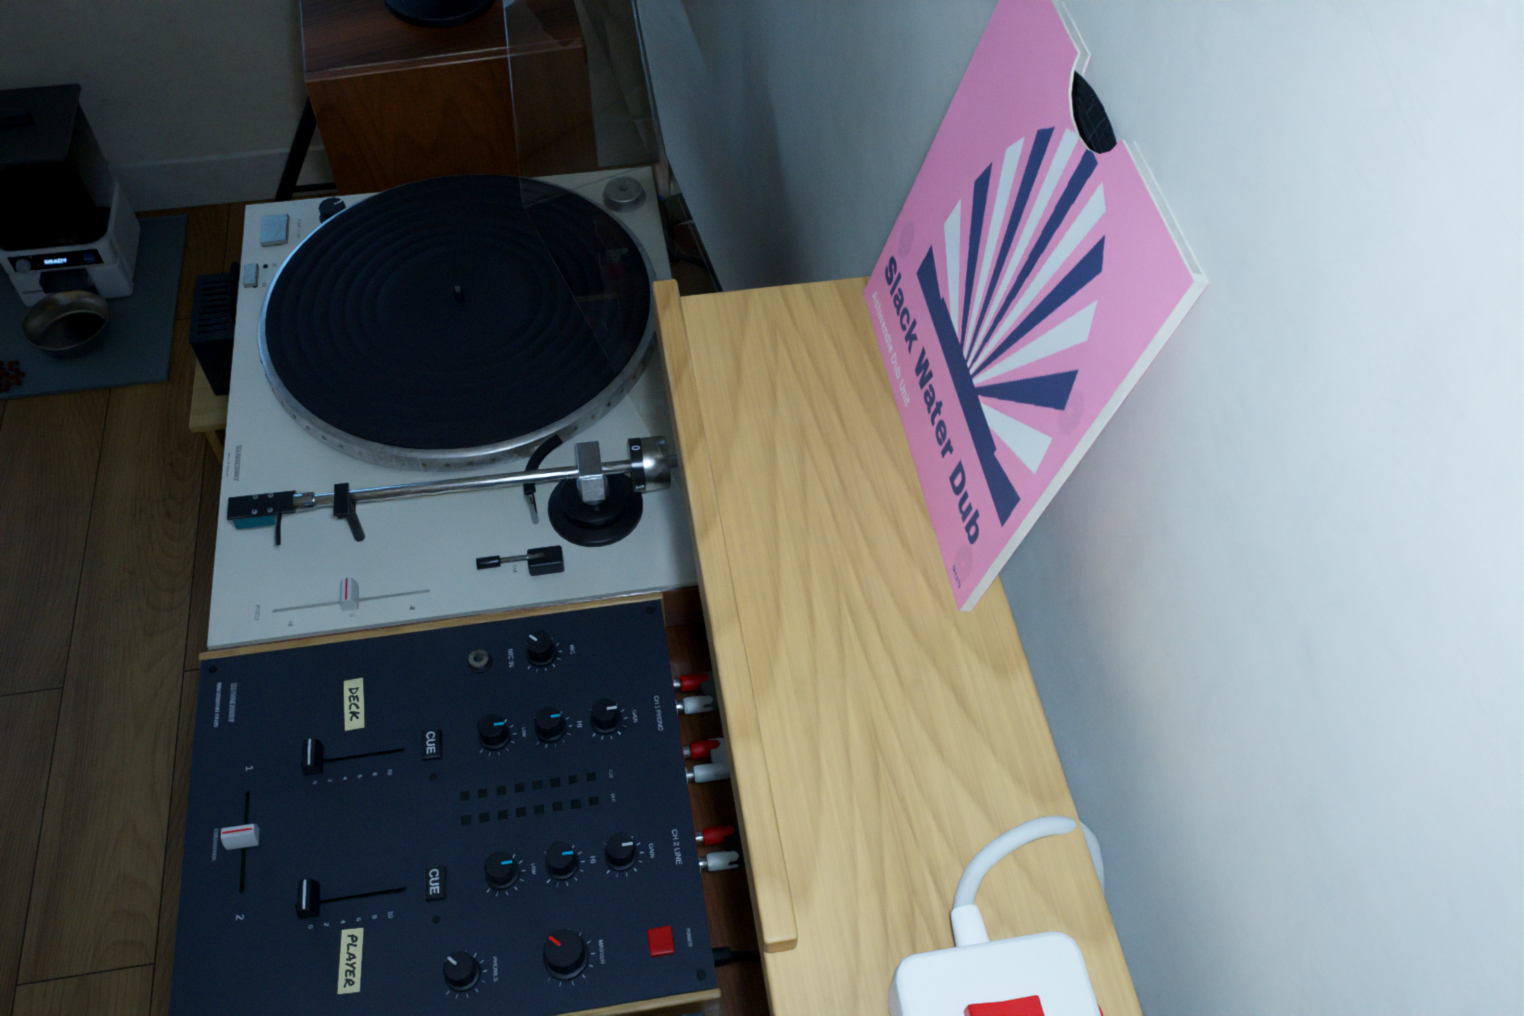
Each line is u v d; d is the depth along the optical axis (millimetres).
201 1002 740
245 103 2287
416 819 806
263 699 852
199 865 787
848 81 873
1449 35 284
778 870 464
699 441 577
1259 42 360
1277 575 387
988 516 520
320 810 808
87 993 1597
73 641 1882
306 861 789
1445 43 285
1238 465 402
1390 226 312
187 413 2132
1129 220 437
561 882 784
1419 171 299
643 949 762
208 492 2040
